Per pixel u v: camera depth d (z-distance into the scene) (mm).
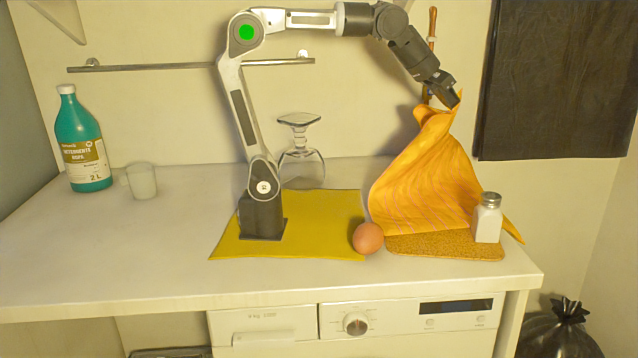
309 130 1232
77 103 1025
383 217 914
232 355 857
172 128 1203
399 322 843
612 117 1151
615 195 1366
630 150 1295
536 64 1102
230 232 892
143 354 1447
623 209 1335
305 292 725
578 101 1149
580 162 1334
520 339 1383
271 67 1149
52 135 1190
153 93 1158
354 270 765
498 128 1170
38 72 1116
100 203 1032
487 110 1147
